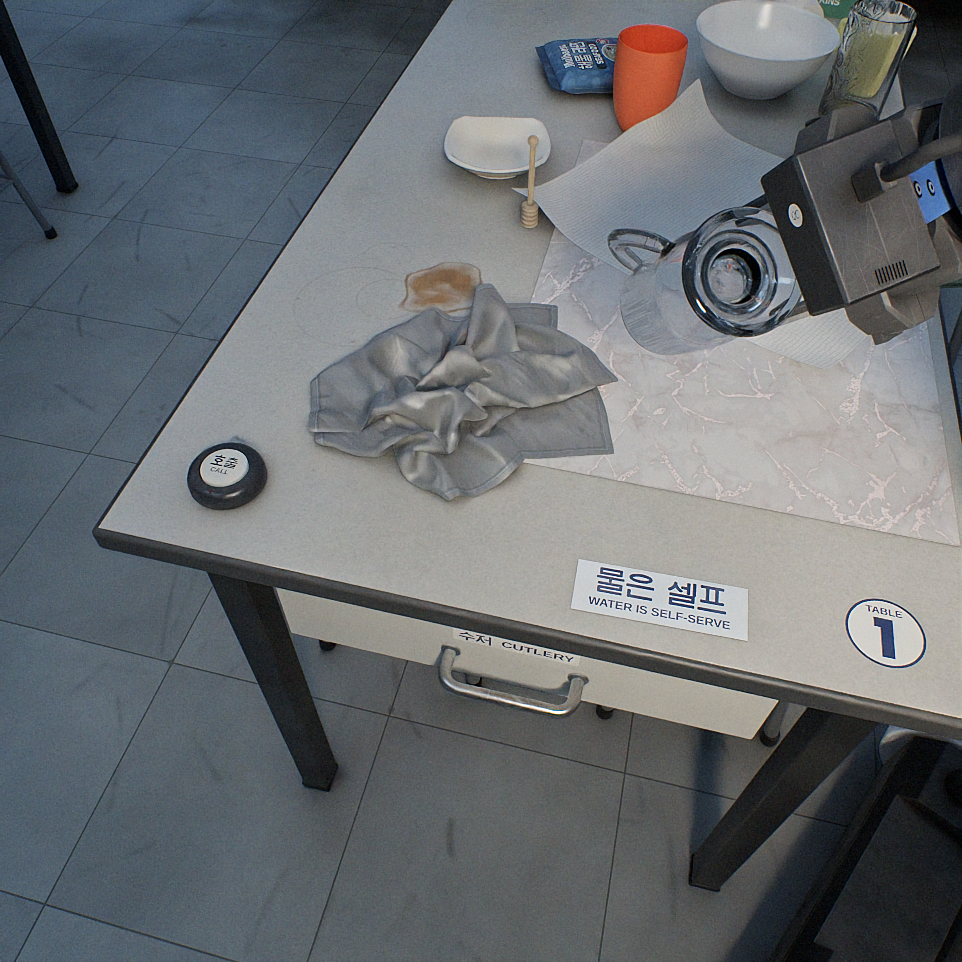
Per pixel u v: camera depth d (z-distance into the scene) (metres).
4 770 1.314
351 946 1.163
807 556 0.681
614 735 1.365
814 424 0.773
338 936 1.171
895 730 1.238
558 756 1.341
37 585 1.534
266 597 0.884
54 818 1.268
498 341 0.829
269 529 0.691
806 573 0.670
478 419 0.746
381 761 1.333
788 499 0.716
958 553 0.684
